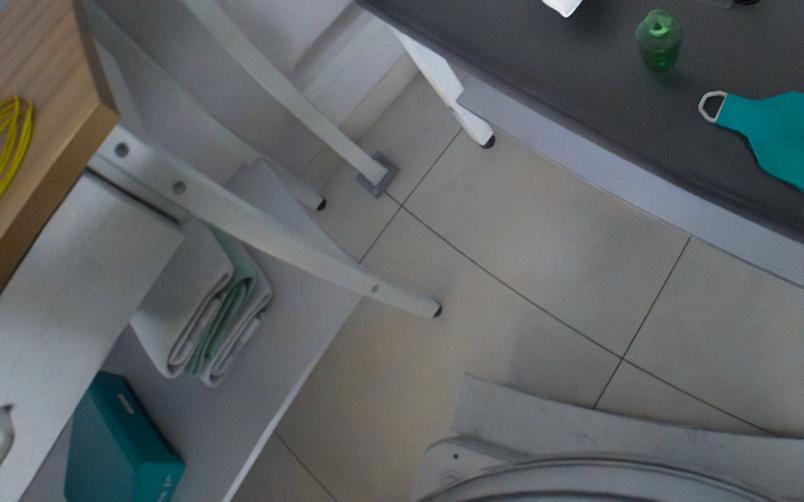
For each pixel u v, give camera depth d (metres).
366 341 0.794
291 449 0.623
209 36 0.652
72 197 0.211
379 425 0.694
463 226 0.968
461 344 0.817
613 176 0.833
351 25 0.967
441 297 0.870
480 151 1.079
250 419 0.476
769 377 0.807
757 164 0.486
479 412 0.636
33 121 0.207
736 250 0.758
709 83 0.543
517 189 1.028
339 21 0.933
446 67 0.862
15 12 0.286
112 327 0.243
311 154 0.950
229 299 0.524
